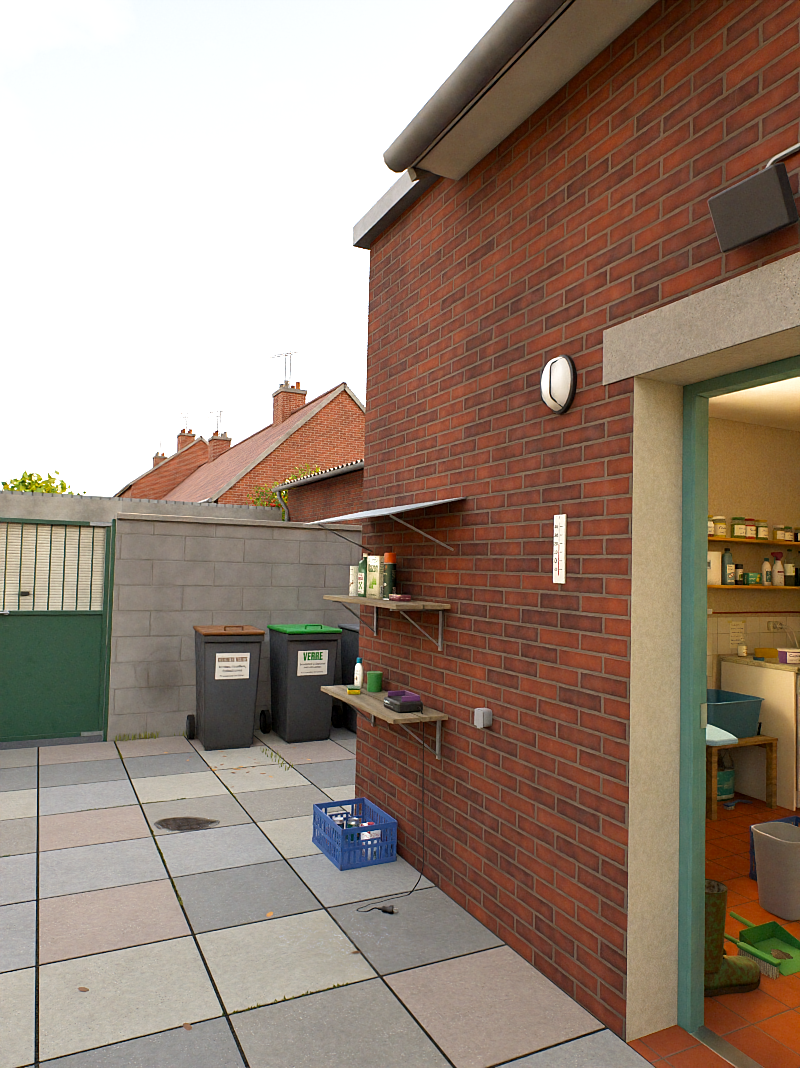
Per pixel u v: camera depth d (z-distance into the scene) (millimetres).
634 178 2355
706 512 2394
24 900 3051
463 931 2886
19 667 5550
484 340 3127
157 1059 2098
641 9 2335
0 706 5487
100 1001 2367
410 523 3682
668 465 2378
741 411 4944
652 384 2356
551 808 2598
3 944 2701
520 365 2881
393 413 3915
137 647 5882
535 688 2709
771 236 1897
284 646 5868
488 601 3016
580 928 2437
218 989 2452
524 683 2771
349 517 3511
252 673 5667
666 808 2335
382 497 3997
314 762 5305
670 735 2351
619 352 2376
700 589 2352
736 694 4799
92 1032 2211
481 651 3048
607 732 2361
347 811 4269
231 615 6230
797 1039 2271
